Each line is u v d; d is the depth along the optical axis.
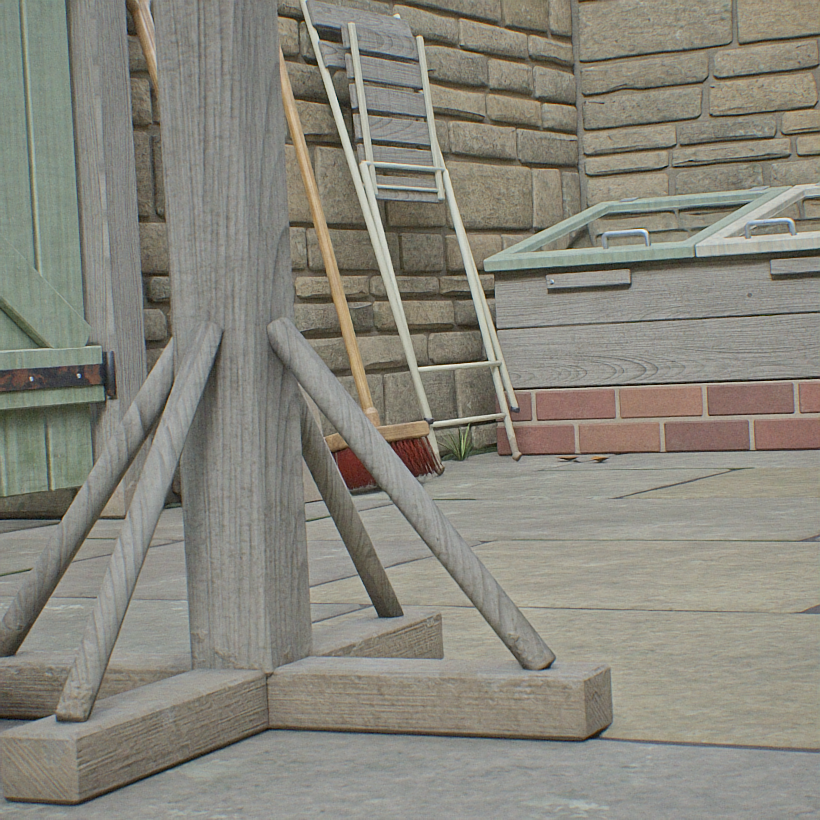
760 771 1.320
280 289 1.570
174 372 1.591
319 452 1.674
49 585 1.655
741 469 3.902
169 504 3.713
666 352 4.480
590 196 5.378
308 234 4.243
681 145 5.258
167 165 1.551
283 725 1.541
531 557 2.605
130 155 3.557
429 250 4.665
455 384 4.782
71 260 3.471
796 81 5.086
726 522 2.912
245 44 1.535
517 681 1.457
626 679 1.684
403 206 4.567
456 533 1.507
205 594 1.558
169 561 2.796
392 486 1.511
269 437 1.548
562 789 1.299
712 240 4.406
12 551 3.054
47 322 3.378
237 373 1.535
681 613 2.042
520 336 4.652
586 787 1.301
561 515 3.157
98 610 1.403
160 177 3.805
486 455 4.743
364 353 4.410
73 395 3.428
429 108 4.465
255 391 1.532
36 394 3.347
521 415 4.651
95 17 3.485
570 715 1.441
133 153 3.565
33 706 1.639
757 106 5.140
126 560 1.422
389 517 3.284
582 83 5.371
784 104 5.106
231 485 1.543
